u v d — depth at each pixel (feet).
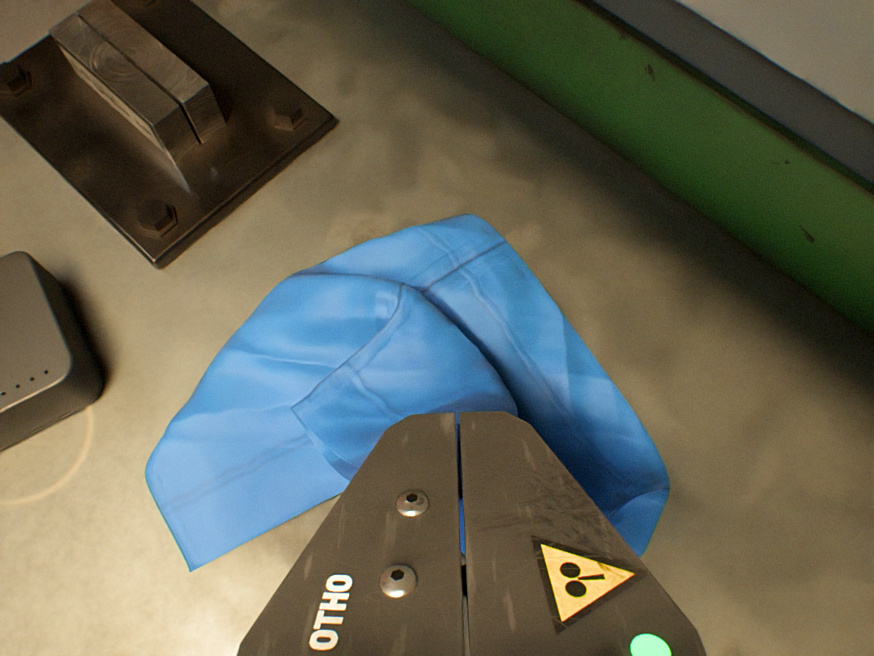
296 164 1.007
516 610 0.360
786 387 0.881
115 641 0.771
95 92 1.024
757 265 0.945
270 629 0.358
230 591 0.791
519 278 0.911
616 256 0.951
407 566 0.385
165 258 0.931
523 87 1.059
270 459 0.819
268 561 0.803
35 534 0.814
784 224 0.876
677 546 0.809
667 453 0.849
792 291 0.931
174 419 0.828
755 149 0.825
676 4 0.828
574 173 1.001
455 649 0.341
